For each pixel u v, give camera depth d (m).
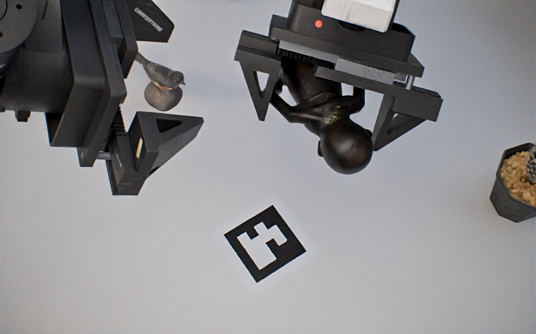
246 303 0.850
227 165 0.928
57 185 0.899
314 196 0.917
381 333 0.845
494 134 0.976
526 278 0.888
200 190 0.909
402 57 0.543
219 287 0.856
